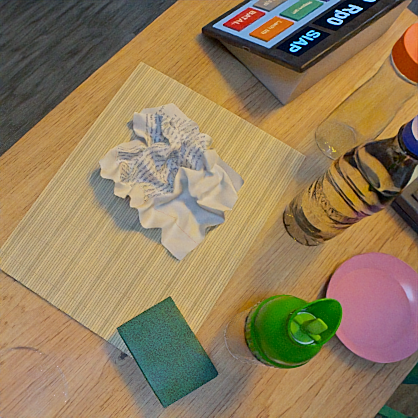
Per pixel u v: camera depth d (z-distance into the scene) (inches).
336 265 19.23
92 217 19.71
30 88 60.68
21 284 19.34
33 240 19.57
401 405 51.86
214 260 19.25
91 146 20.35
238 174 19.33
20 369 18.67
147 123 19.91
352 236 19.47
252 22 19.79
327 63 19.02
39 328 18.97
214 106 20.63
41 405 18.38
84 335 18.88
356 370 18.38
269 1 20.24
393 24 21.56
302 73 18.24
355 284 18.90
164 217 19.22
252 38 19.21
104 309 18.94
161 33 21.59
